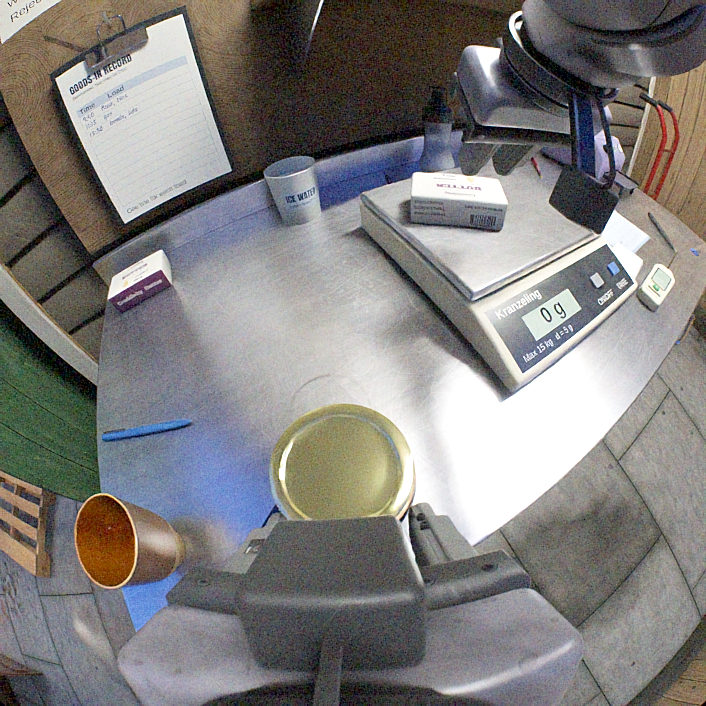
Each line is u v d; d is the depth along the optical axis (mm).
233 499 252
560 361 296
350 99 470
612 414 249
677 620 357
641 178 1205
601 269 314
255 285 419
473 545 208
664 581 526
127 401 327
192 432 296
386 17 355
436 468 253
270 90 402
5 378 425
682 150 828
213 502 250
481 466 247
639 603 519
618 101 737
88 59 200
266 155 491
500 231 328
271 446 282
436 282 327
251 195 513
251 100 402
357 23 353
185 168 417
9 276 365
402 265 388
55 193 325
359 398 303
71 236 417
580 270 311
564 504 886
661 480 806
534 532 851
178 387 332
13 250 345
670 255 378
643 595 534
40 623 512
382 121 529
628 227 429
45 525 874
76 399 693
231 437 290
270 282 418
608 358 287
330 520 68
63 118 251
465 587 57
